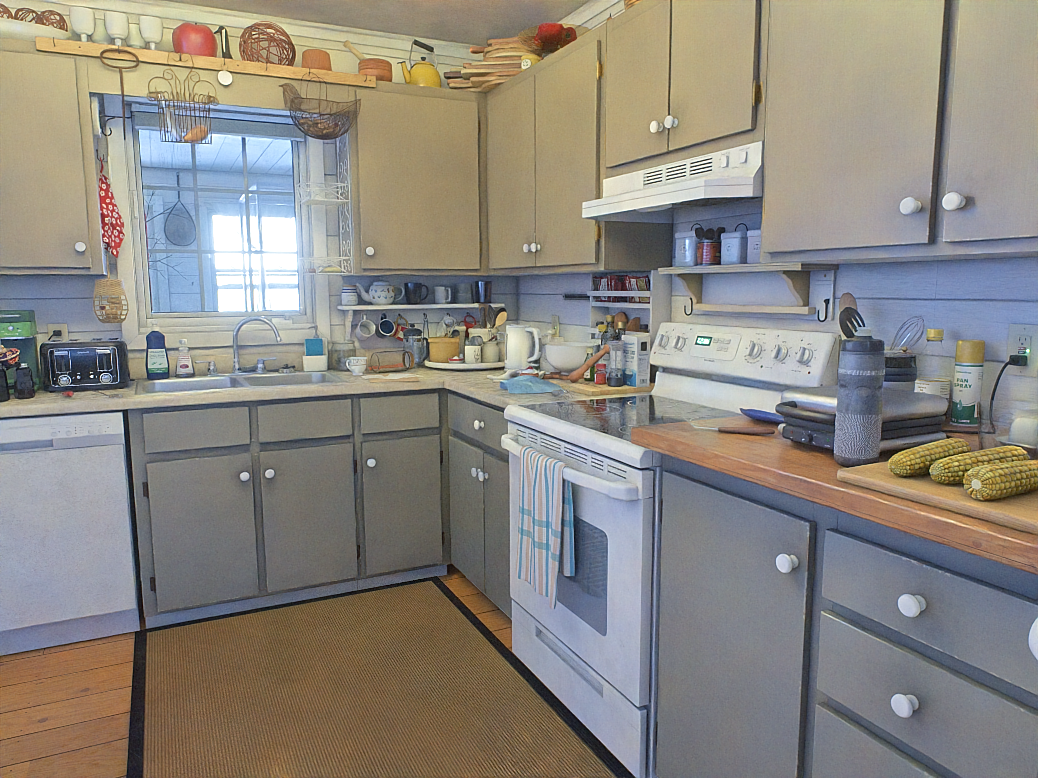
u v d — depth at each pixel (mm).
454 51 3651
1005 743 1049
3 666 2588
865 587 1245
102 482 2677
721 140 2059
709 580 1609
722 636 1582
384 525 3140
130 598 2764
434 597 3127
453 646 2700
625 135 2435
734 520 1525
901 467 1166
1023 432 1444
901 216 1559
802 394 1502
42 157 2724
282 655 2641
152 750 2102
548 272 3102
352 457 3045
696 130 2121
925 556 1163
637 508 1794
